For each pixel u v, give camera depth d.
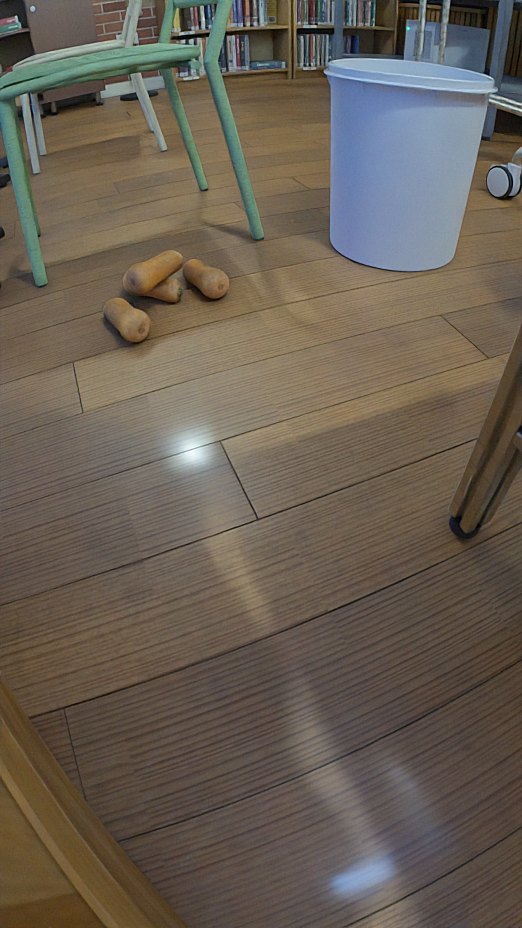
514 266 1.043
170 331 0.886
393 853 0.361
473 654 0.483
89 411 0.752
